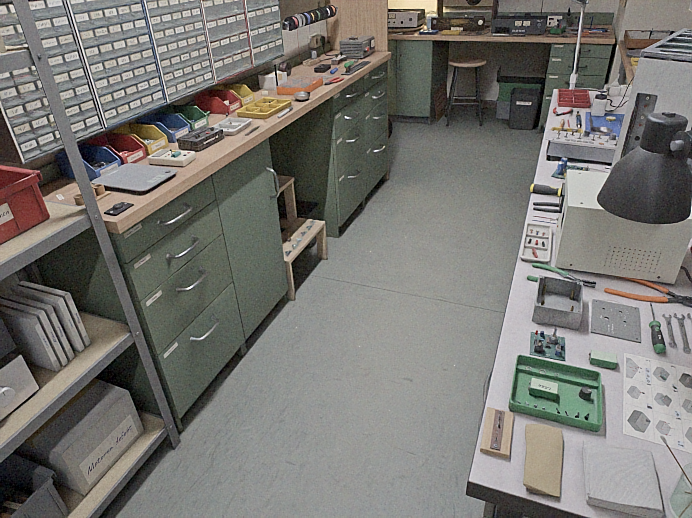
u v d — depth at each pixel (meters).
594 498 0.718
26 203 1.202
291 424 1.863
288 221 2.774
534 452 0.791
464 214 3.206
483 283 2.563
